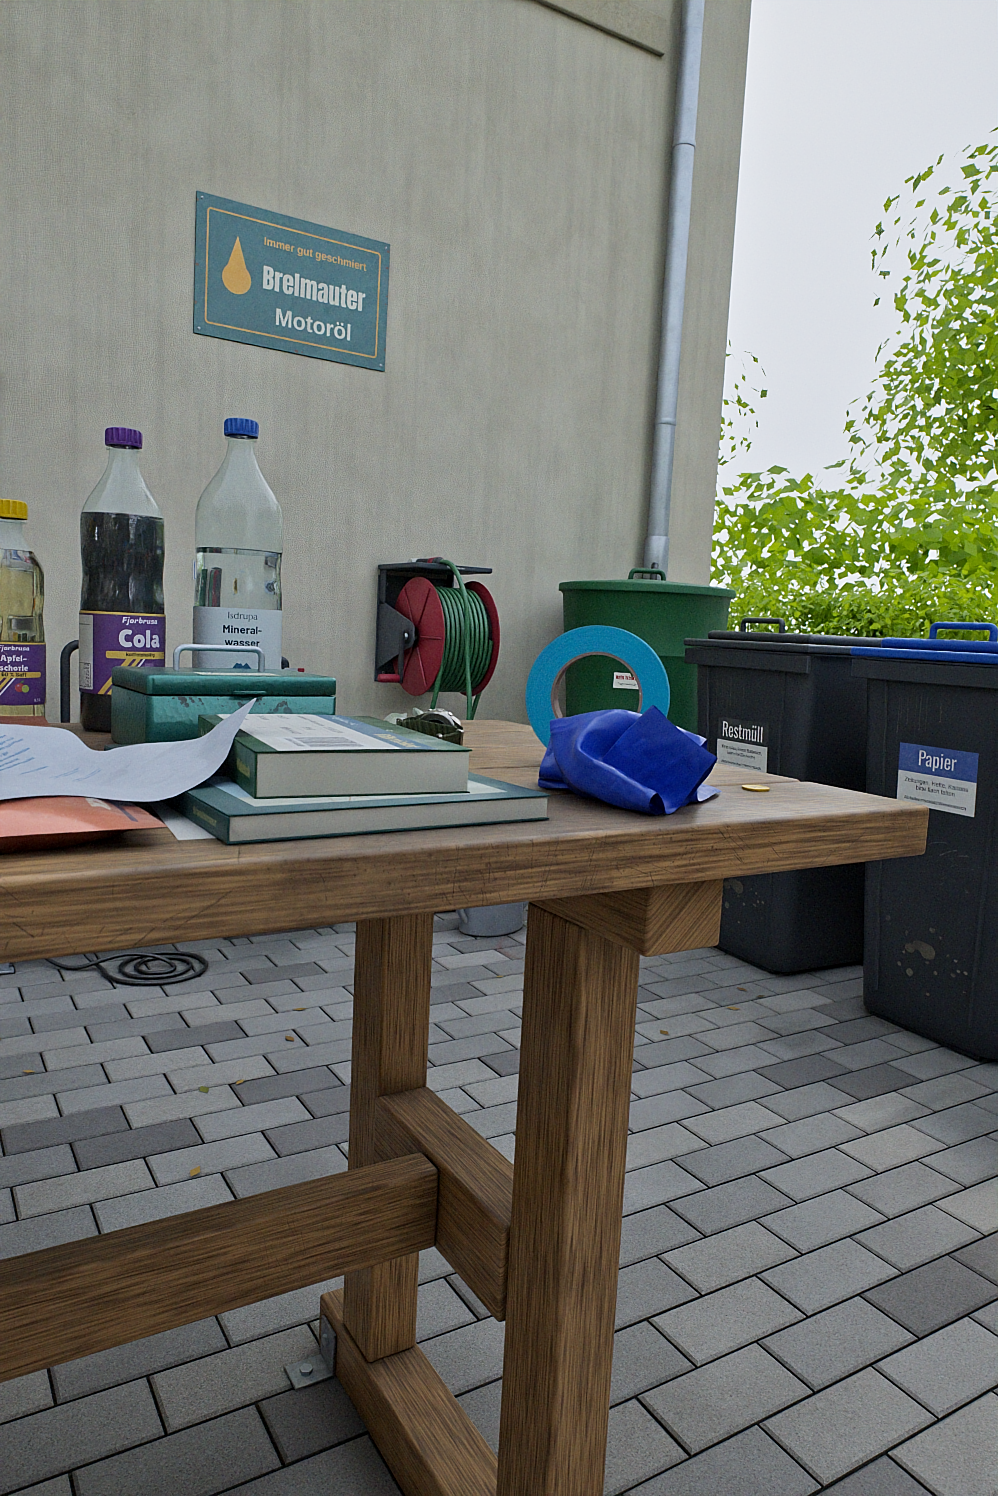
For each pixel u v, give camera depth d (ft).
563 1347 2.630
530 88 11.245
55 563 9.339
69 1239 4.709
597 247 11.962
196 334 9.730
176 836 1.779
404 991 3.570
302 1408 3.768
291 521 10.451
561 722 2.446
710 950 9.553
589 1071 2.556
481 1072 6.695
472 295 11.196
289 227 10.047
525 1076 2.729
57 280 9.054
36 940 1.487
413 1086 3.640
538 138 11.375
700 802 2.436
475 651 10.307
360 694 11.101
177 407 9.724
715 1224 5.090
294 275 10.133
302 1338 4.137
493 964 8.847
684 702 10.864
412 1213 3.098
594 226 11.904
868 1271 4.766
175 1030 7.114
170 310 9.581
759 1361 4.135
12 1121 5.756
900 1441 3.770
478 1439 3.380
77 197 9.053
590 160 11.762
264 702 2.862
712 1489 3.501
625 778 2.200
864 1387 4.019
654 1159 5.694
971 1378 4.099
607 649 2.887
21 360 8.986
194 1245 2.739
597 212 11.901
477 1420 3.757
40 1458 3.491
